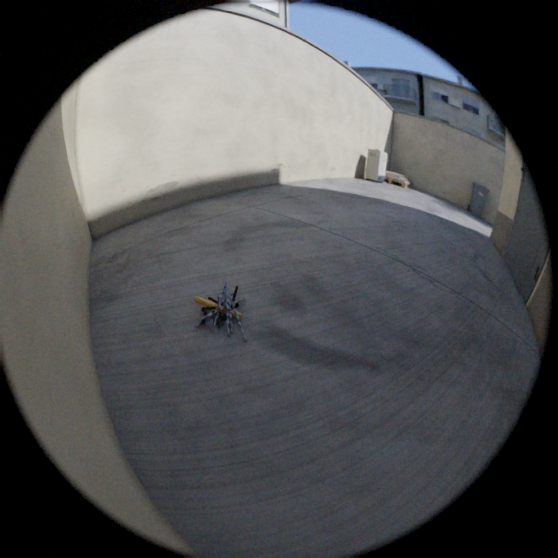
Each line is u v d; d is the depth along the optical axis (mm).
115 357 430
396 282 720
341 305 619
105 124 780
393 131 4129
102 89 552
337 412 355
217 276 741
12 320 96
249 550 112
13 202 105
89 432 175
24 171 124
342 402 373
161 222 1287
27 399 70
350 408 359
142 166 1210
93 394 284
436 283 718
